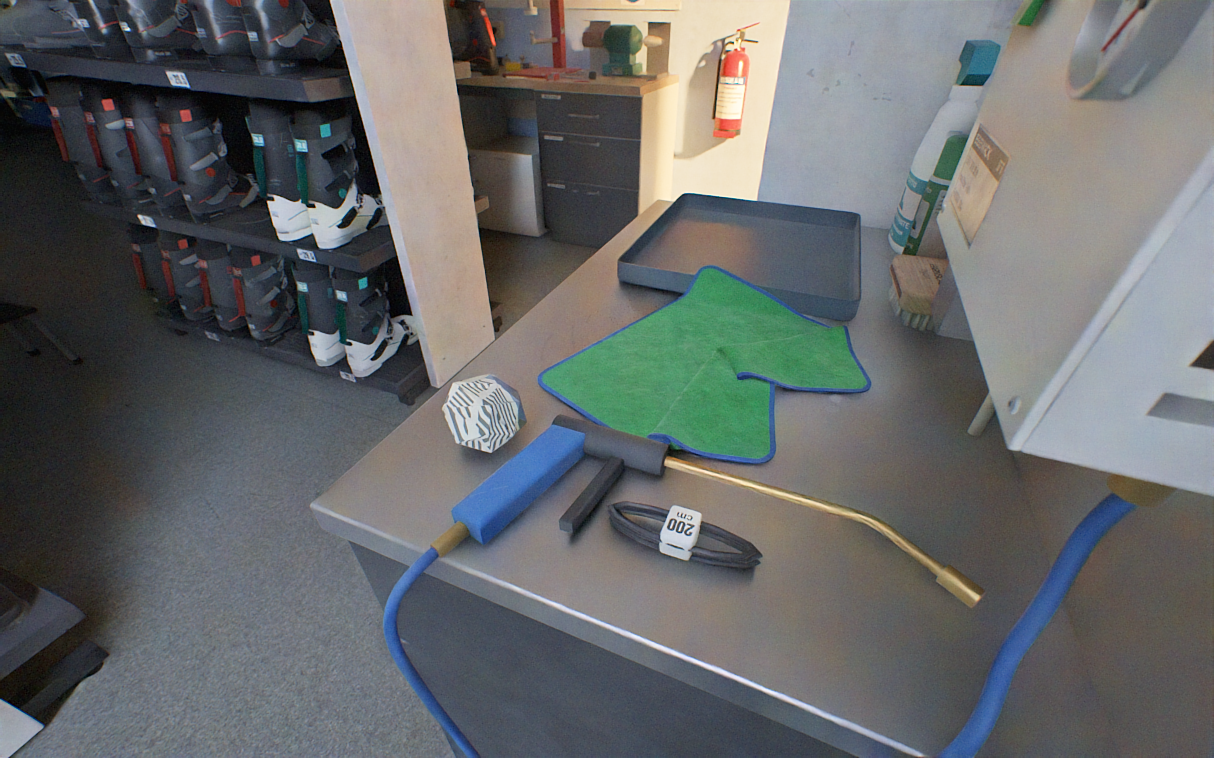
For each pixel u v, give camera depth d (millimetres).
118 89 1684
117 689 1095
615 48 2679
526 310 2462
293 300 1985
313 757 993
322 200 1446
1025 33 290
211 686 1096
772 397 469
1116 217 154
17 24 1507
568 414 458
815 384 493
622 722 385
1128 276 143
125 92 1588
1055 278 180
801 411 464
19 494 1522
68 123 1732
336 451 1671
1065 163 196
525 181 3013
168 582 1290
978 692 274
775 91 892
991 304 232
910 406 471
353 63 1306
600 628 304
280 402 1876
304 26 1286
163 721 1046
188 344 2191
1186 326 145
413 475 397
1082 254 167
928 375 511
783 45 852
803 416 458
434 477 395
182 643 1168
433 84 1546
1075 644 296
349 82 1334
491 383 409
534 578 326
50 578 1303
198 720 1046
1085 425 169
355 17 1265
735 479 375
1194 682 224
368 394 1920
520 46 3147
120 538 1396
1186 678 228
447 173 1692
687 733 351
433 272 1742
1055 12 253
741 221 867
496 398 397
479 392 401
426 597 397
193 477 1574
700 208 917
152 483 1554
